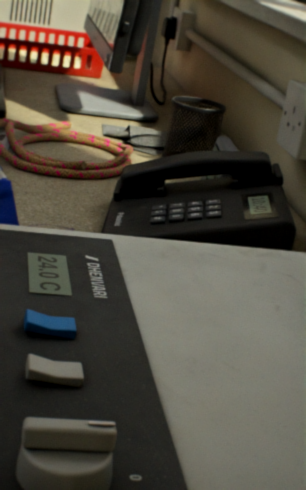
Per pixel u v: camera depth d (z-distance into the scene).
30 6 2.061
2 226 0.603
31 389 0.402
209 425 0.402
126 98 1.600
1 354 0.429
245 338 0.497
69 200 1.022
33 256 0.554
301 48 1.174
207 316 0.517
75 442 0.332
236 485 0.360
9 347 0.437
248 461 0.378
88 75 1.811
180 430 0.394
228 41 1.554
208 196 0.955
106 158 1.226
